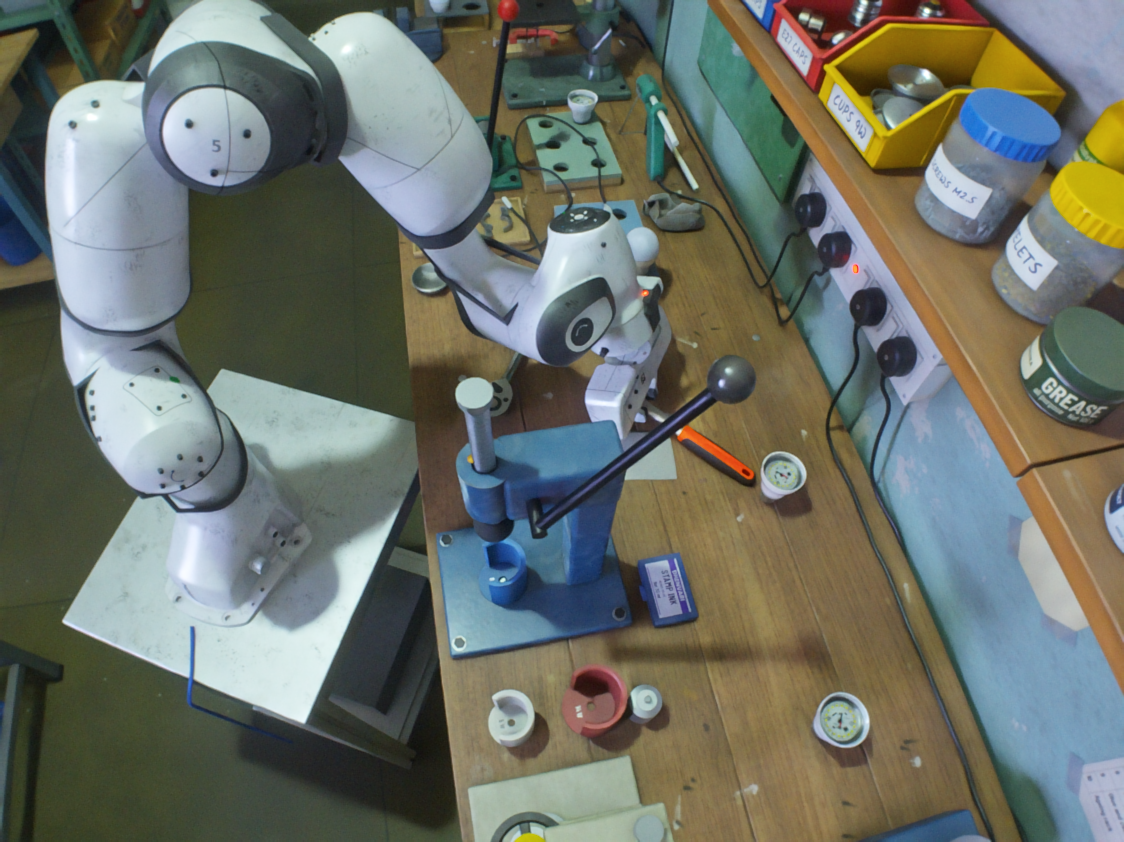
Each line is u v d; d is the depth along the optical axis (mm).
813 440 946
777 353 1028
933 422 777
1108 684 557
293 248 2264
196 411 588
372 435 997
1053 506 360
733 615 808
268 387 1037
